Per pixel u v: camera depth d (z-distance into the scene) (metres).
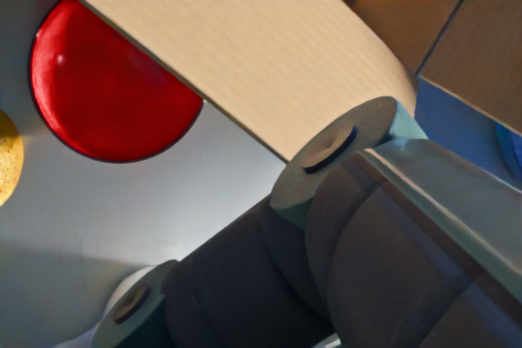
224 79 0.249
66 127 0.379
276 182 0.054
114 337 0.054
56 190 0.410
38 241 0.409
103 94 0.402
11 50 0.384
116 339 0.053
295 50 0.283
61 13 0.361
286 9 0.288
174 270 0.055
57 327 0.423
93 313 0.432
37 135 0.399
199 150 0.448
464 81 0.348
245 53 0.261
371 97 0.311
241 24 0.264
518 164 0.554
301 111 0.273
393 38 0.394
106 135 0.396
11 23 0.381
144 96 0.410
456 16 0.358
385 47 0.334
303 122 0.272
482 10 0.356
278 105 0.265
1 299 0.403
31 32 0.387
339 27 0.311
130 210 0.433
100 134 0.395
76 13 0.374
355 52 0.314
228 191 0.463
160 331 0.053
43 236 0.410
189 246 0.456
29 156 0.399
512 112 0.339
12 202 0.398
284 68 0.274
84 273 0.426
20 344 0.413
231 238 0.052
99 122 0.399
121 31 0.224
